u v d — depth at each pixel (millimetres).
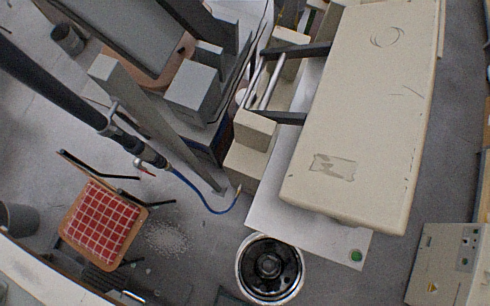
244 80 1698
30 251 921
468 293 1064
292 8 1126
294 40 837
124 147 401
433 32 578
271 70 1038
